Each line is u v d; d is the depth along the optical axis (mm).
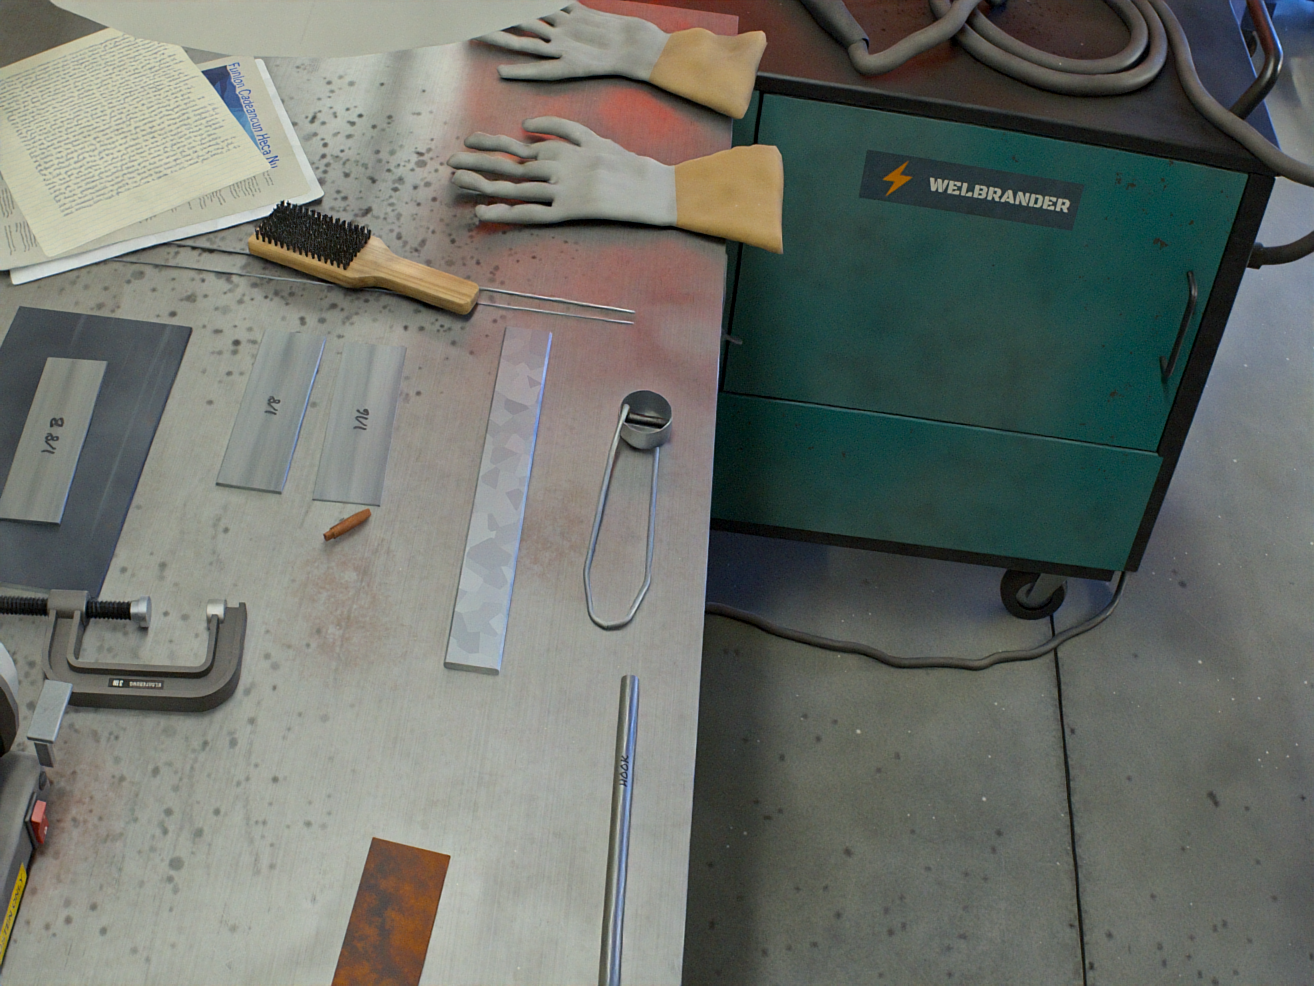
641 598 1161
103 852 991
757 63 1590
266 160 1440
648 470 1245
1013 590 2367
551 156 1462
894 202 1915
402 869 1004
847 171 1894
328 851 1011
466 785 1053
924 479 2183
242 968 952
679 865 1030
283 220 1362
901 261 1967
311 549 1165
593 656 1129
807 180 1906
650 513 1208
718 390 2119
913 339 2039
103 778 1025
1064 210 1901
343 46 519
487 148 1462
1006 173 1876
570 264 1389
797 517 2244
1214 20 2018
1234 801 2229
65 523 1151
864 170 1891
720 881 2084
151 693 1054
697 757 2204
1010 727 2282
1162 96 1883
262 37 516
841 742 2241
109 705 1058
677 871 1027
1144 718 2311
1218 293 1955
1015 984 2021
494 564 1164
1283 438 2723
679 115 1542
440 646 1122
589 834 1038
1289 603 2480
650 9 1658
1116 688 2342
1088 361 2038
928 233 1938
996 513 2212
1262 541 2560
